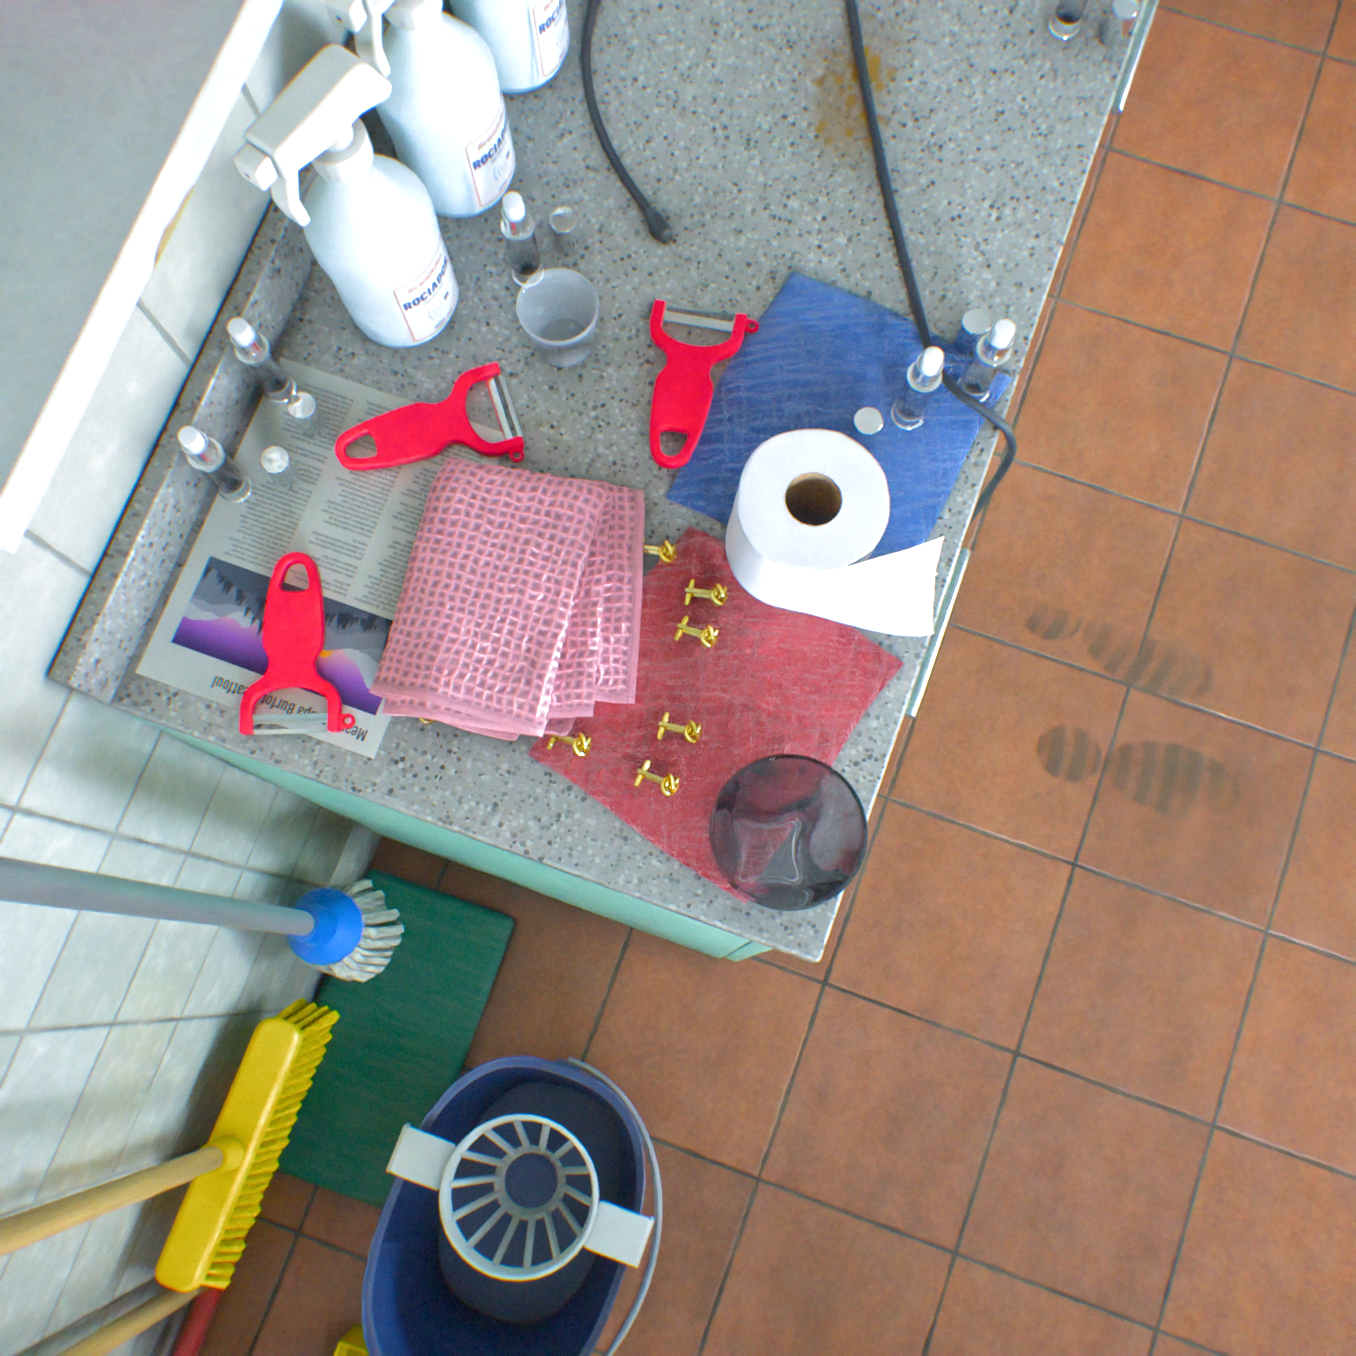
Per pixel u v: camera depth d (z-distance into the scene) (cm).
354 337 93.3
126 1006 112.7
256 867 131.9
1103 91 96.7
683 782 86.5
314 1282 163.3
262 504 90.8
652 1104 167.2
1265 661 178.1
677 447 91.4
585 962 170.9
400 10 77.2
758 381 92.1
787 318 93.1
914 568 83.3
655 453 89.5
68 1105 108.3
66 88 40.8
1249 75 196.1
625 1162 160.0
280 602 88.5
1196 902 171.8
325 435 91.8
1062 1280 162.7
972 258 94.1
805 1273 163.1
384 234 80.7
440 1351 148.5
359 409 92.2
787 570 80.9
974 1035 168.6
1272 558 181.0
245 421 92.1
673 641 88.5
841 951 170.9
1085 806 174.4
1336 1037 168.2
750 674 88.0
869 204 95.1
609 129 96.4
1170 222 191.3
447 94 82.9
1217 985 169.6
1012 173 95.5
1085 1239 163.6
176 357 84.5
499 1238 163.8
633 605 88.6
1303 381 186.2
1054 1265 163.0
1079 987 169.7
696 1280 163.0
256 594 89.5
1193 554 181.2
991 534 182.0
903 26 98.0
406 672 86.1
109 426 79.9
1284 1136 165.8
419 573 87.7
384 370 92.8
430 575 87.4
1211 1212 164.1
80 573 82.5
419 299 87.0
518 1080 162.1
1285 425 184.9
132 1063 118.4
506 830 86.2
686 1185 165.2
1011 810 174.4
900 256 93.6
